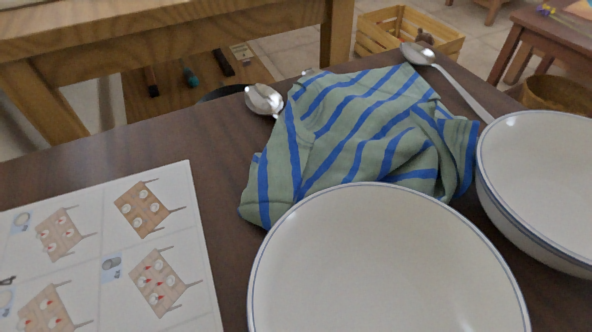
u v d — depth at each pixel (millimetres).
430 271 213
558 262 193
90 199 276
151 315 210
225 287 223
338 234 230
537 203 256
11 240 250
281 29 558
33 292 222
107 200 275
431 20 1770
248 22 523
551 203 256
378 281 216
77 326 206
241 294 219
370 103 329
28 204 275
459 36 1625
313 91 347
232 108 360
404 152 254
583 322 201
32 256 241
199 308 213
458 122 244
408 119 335
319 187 256
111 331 204
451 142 247
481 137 244
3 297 220
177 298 218
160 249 243
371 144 270
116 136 332
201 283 224
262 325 168
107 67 473
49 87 457
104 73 477
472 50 1985
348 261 226
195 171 297
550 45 1015
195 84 999
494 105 354
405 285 214
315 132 308
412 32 1929
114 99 1263
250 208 244
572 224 242
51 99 456
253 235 250
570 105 1278
